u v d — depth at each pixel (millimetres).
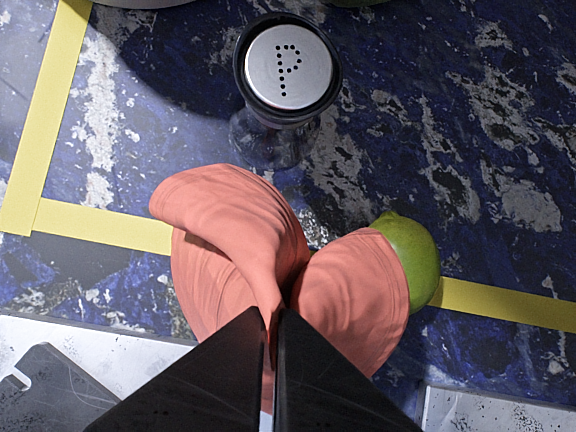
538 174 355
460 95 356
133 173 322
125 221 318
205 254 199
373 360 197
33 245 309
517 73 363
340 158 340
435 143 349
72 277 310
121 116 325
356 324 159
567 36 372
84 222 314
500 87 360
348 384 84
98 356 290
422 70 355
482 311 338
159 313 313
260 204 168
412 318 332
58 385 278
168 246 319
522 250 347
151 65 332
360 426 73
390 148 345
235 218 149
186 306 239
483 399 314
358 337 166
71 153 319
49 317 301
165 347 295
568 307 346
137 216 319
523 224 350
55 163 317
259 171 332
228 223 147
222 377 82
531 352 339
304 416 74
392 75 352
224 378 82
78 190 317
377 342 186
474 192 348
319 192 335
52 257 310
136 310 312
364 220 336
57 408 276
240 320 106
